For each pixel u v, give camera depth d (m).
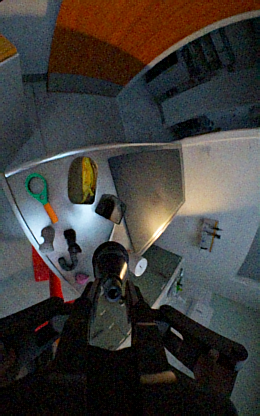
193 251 1.278
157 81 1.292
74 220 0.314
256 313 0.626
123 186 0.437
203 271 1.257
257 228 0.613
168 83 1.315
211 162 0.739
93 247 0.376
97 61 0.484
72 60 0.389
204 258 1.173
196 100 1.311
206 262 1.167
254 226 0.626
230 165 0.628
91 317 0.054
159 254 1.647
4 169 0.491
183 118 1.651
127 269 0.124
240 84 0.673
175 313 0.051
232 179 0.656
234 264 0.857
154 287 1.173
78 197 0.271
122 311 0.980
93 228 0.368
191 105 1.421
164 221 0.759
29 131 0.535
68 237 0.267
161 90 1.515
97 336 0.744
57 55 0.291
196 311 1.018
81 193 0.275
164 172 0.671
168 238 1.559
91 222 0.360
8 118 0.264
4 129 0.284
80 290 0.346
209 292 1.244
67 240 0.267
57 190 0.264
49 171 0.238
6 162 0.474
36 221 0.229
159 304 1.010
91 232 0.364
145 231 0.598
